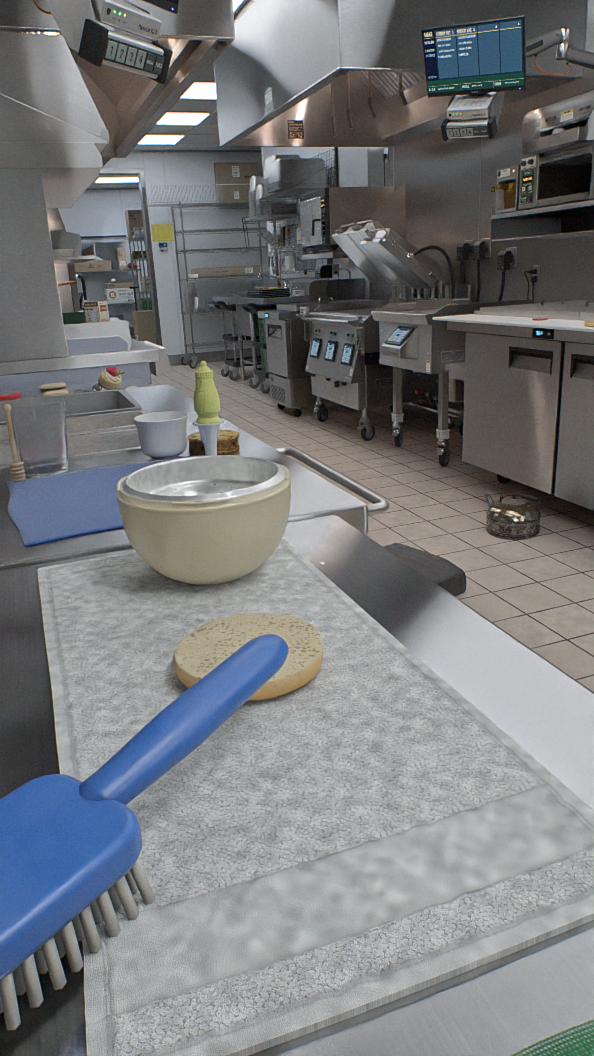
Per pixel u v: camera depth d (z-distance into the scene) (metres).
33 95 2.585
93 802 0.311
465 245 5.037
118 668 0.503
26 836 0.294
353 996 0.268
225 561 0.590
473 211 4.982
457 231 5.192
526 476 3.521
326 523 0.781
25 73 2.558
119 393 1.843
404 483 4.167
